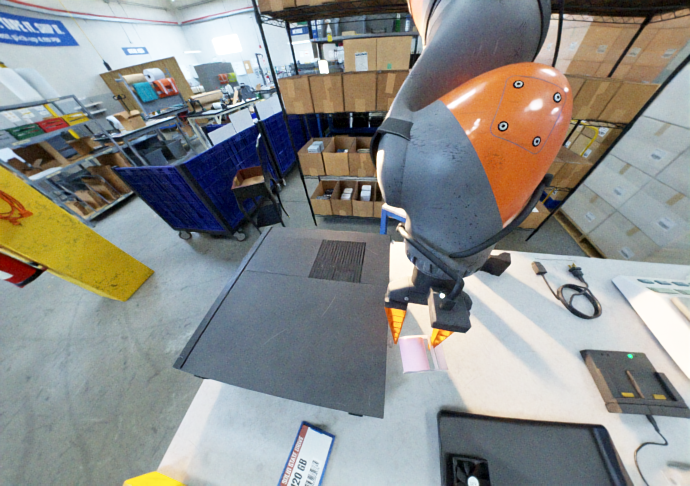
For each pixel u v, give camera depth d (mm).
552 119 112
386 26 2854
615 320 460
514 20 150
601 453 292
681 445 286
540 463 296
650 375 346
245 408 386
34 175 1937
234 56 9101
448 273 152
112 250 1448
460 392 389
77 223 1225
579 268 558
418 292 243
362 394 270
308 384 282
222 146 1646
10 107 1625
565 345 433
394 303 263
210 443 344
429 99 201
